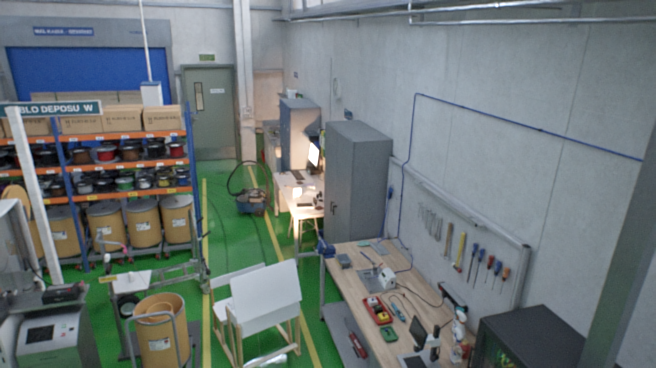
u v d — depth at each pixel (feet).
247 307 10.679
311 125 20.498
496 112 7.942
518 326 6.606
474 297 8.931
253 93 29.663
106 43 25.067
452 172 9.591
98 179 16.722
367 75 14.139
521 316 6.842
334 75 17.776
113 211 16.462
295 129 20.320
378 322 9.551
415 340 8.012
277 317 11.250
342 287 10.848
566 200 6.523
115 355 12.196
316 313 14.199
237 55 26.819
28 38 23.804
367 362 11.305
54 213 16.178
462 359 8.525
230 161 30.332
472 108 8.657
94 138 14.605
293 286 11.422
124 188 15.664
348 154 12.595
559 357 5.983
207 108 29.132
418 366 8.235
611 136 5.695
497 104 7.895
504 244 7.839
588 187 6.117
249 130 28.820
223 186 25.487
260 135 30.523
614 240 5.783
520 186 7.485
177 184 16.339
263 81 29.574
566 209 6.538
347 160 12.739
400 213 12.203
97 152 15.081
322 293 13.427
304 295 15.152
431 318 9.735
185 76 27.951
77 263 16.315
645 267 4.747
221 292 15.226
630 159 5.461
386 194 13.134
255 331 10.927
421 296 10.542
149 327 10.345
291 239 19.194
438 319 9.706
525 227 7.451
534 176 7.136
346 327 12.629
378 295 10.548
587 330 6.345
